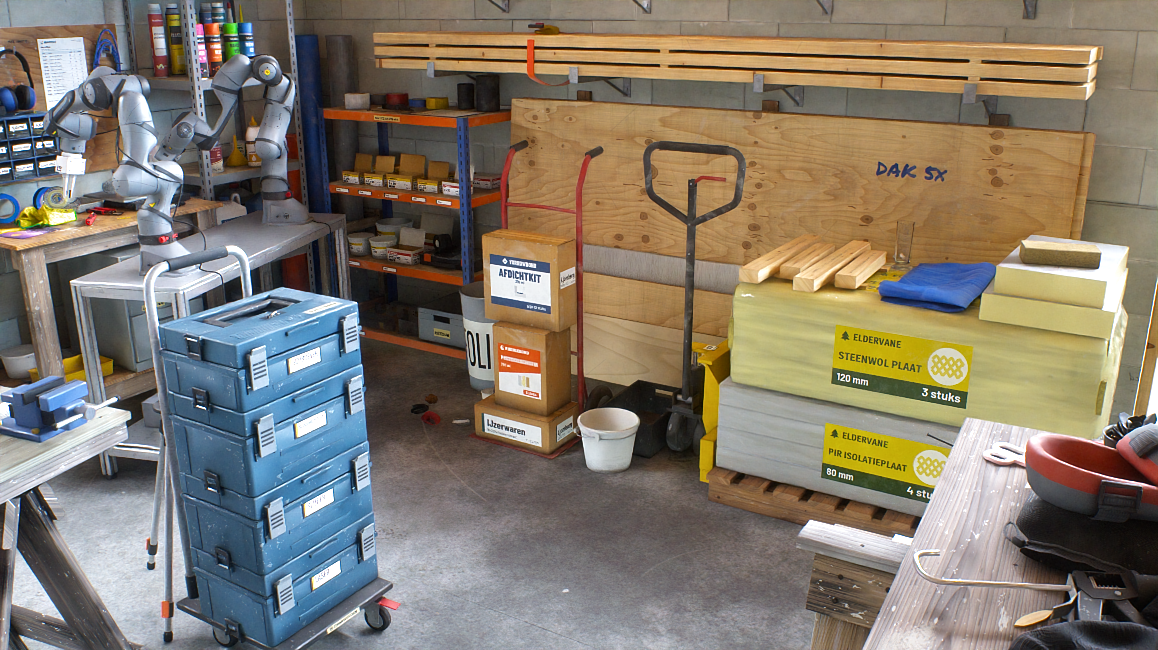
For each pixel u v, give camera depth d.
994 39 3.568
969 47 3.225
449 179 4.853
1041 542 1.434
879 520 3.182
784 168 3.980
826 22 3.870
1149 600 1.279
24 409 1.972
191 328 2.335
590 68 3.984
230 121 5.007
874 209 3.822
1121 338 2.882
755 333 3.269
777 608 2.878
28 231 3.764
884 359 3.060
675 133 4.200
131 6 4.429
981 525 1.545
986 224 3.617
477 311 4.332
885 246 3.825
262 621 2.462
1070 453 1.542
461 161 4.423
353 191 4.823
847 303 3.092
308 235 4.171
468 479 3.668
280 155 4.217
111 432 2.076
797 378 3.233
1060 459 1.538
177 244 3.520
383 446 3.941
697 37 3.831
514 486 3.615
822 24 3.880
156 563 3.102
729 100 4.169
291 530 2.466
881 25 3.764
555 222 4.595
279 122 4.162
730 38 3.731
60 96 4.194
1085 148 3.415
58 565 2.052
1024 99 3.571
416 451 3.897
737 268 4.098
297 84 4.766
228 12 4.703
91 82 3.348
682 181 4.224
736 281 4.111
